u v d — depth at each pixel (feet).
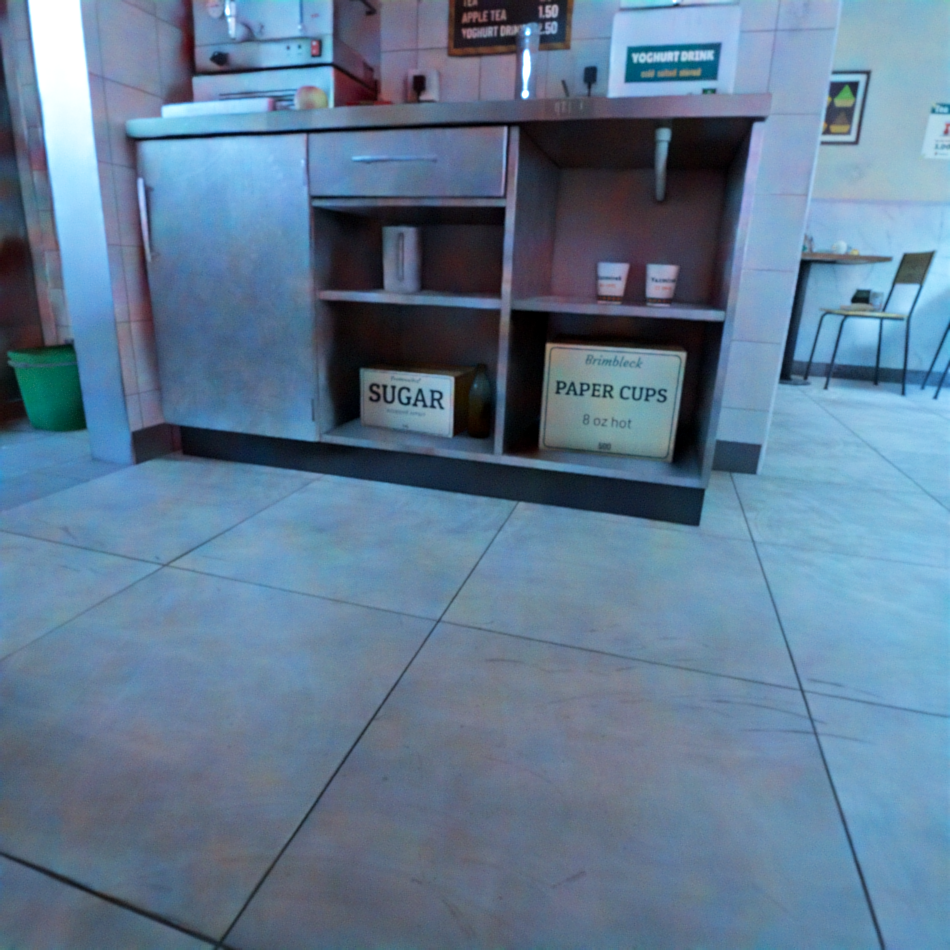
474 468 5.193
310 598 3.531
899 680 2.964
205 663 2.909
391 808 2.158
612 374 4.854
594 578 3.901
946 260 12.035
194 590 3.561
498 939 1.731
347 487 5.361
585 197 5.796
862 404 10.297
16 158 7.638
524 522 4.749
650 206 5.657
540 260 5.480
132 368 5.565
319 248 4.983
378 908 1.806
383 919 1.774
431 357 6.703
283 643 3.095
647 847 2.039
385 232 5.300
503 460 4.956
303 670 2.892
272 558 4.000
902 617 3.549
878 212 12.147
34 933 1.672
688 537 4.584
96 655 2.925
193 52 5.736
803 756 2.461
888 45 11.317
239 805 2.139
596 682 2.890
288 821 2.086
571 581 3.852
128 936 1.685
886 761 2.441
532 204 4.902
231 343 5.307
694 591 3.781
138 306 5.539
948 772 2.386
